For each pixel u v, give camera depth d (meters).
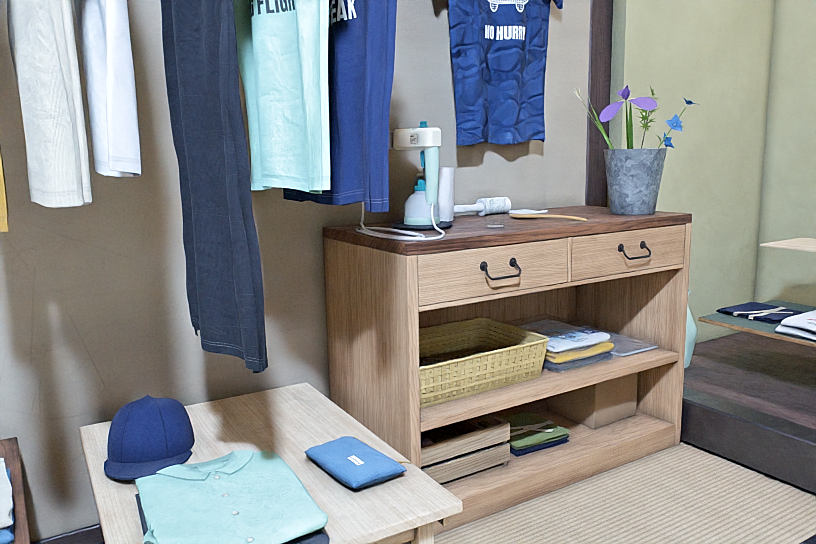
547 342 1.824
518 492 1.760
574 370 1.898
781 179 2.723
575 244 1.744
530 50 2.040
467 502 1.671
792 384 2.221
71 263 1.525
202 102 1.085
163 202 1.611
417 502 1.185
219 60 0.966
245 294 1.023
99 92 0.990
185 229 1.284
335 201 1.291
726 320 2.195
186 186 1.268
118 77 0.907
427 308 1.525
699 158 2.553
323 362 1.898
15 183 1.446
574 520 1.687
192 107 1.095
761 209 2.807
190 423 1.431
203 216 1.127
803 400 2.081
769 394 2.137
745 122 2.673
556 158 2.254
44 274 1.499
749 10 2.588
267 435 1.480
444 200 1.878
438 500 1.190
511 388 1.766
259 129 1.205
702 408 2.045
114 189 1.550
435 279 1.526
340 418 1.566
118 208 1.560
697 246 2.621
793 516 1.684
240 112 0.985
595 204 2.374
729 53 2.560
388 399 1.620
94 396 1.590
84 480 1.604
